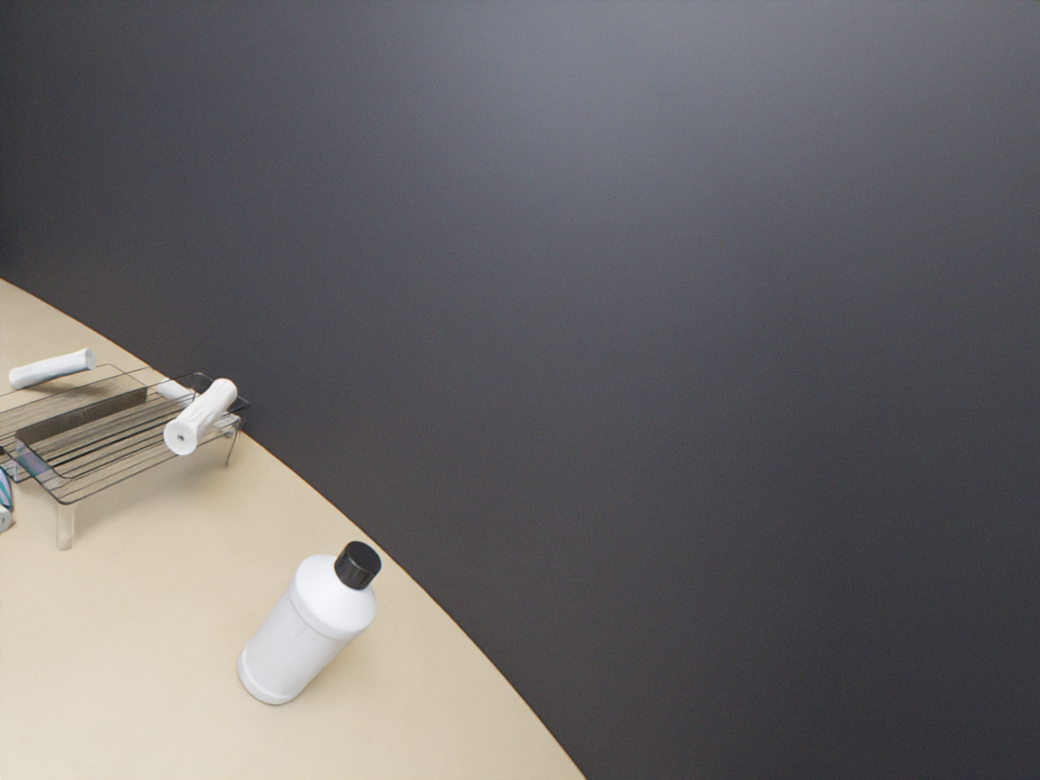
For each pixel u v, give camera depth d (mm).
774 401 111
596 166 151
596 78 118
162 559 504
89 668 421
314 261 435
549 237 210
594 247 182
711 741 185
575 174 166
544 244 216
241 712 394
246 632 447
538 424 293
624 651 262
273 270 490
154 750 373
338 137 320
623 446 224
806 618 115
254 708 396
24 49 592
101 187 663
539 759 338
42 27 525
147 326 751
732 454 145
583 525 281
